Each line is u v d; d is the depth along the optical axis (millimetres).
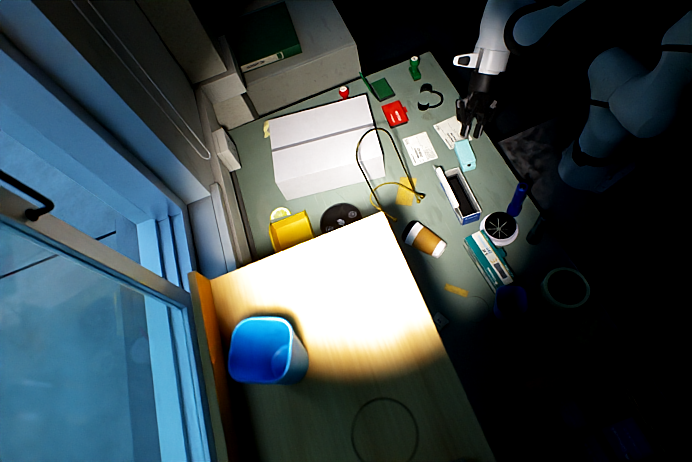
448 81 1291
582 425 730
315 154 1124
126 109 727
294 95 1660
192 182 940
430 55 1352
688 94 2037
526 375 892
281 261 549
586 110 1356
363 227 551
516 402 872
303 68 1565
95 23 722
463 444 422
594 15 2368
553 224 1205
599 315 919
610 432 718
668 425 810
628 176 1231
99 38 714
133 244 979
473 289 992
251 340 441
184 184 936
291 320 511
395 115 1247
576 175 1210
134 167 801
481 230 1004
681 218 1779
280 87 1604
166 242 932
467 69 2352
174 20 1073
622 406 756
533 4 836
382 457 429
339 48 1557
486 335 941
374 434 440
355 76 1684
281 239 1139
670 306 1635
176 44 1128
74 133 693
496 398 882
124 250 976
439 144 1193
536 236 980
